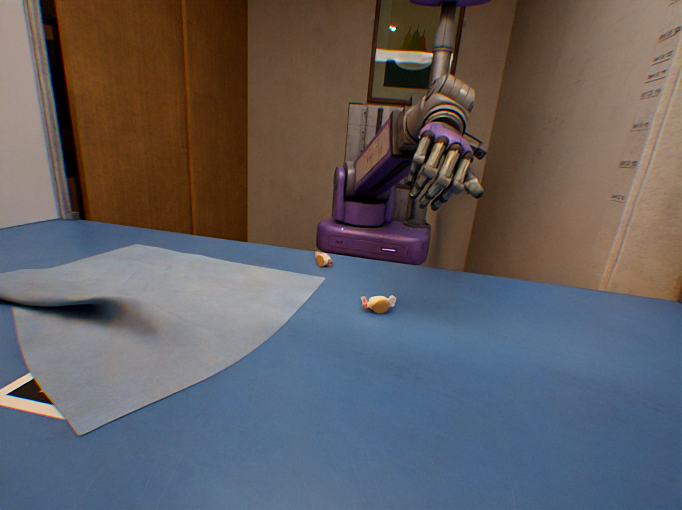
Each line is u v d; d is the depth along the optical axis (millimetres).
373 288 588
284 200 2275
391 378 358
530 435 299
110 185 1215
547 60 1272
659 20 704
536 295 621
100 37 1104
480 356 412
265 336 412
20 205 757
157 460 246
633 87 759
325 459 258
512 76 1693
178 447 257
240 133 2088
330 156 2150
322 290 561
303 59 2016
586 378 387
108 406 288
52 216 829
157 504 217
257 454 257
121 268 574
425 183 469
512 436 296
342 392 331
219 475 239
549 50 1265
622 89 797
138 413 285
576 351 443
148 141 1373
